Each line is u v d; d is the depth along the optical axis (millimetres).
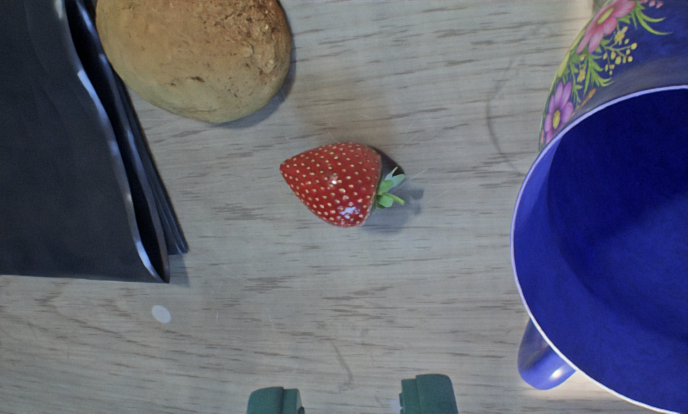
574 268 276
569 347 257
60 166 428
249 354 472
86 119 409
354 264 421
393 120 379
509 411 434
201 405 504
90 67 408
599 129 323
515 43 345
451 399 214
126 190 419
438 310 419
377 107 378
